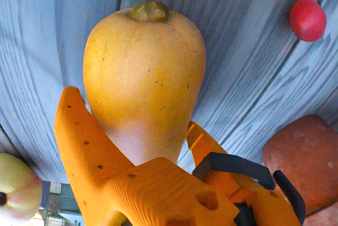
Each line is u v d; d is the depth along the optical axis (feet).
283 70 0.363
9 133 0.413
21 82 0.299
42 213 8.118
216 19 0.267
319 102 0.488
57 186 8.338
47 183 3.503
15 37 0.229
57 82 0.317
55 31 0.243
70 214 2.186
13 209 0.363
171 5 0.244
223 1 0.244
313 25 0.194
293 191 0.182
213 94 0.395
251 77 0.370
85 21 0.242
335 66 0.367
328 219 0.265
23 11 0.202
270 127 0.546
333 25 0.270
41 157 0.526
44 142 0.460
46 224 7.564
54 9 0.216
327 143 0.415
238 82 0.377
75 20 0.237
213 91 0.388
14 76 0.284
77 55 0.283
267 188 0.240
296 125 0.527
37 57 0.268
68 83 0.323
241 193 0.202
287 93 0.427
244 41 0.301
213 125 0.485
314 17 0.190
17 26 0.217
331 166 0.358
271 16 0.264
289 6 0.247
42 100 0.343
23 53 0.255
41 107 0.358
